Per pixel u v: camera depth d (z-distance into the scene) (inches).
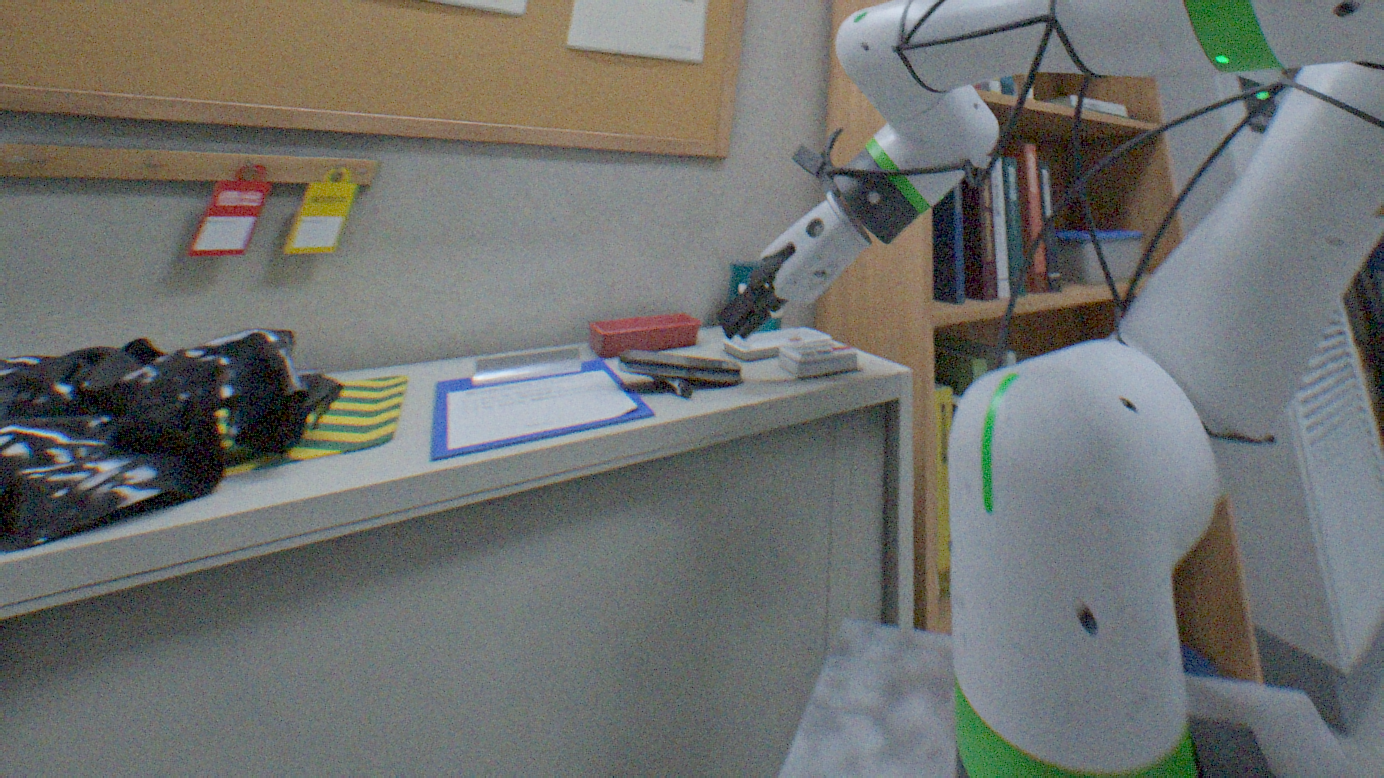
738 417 20.14
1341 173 15.72
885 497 23.64
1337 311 59.42
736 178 37.08
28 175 20.31
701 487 19.58
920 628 25.19
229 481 14.41
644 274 32.11
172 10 23.61
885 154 23.42
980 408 13.80
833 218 22.80
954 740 15.20
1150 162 52.05
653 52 35.54
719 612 18.87
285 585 13.64
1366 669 43.61
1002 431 13.07
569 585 16.77
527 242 29.18
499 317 27.63
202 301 22.20
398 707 14.17
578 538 17.20
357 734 13.67
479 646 15.31
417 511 14.75
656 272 32.52
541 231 29.69
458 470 15.41
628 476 18.40
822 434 22.70
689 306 33.09
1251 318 16.18
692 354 27.30
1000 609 11.90
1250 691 16.85
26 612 11.15
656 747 16.94
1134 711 10.91
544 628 16.19
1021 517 12.20
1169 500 13.28
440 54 28.82
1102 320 52.17
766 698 18.99
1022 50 17.07
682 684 17.74
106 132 21.94
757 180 37.95
